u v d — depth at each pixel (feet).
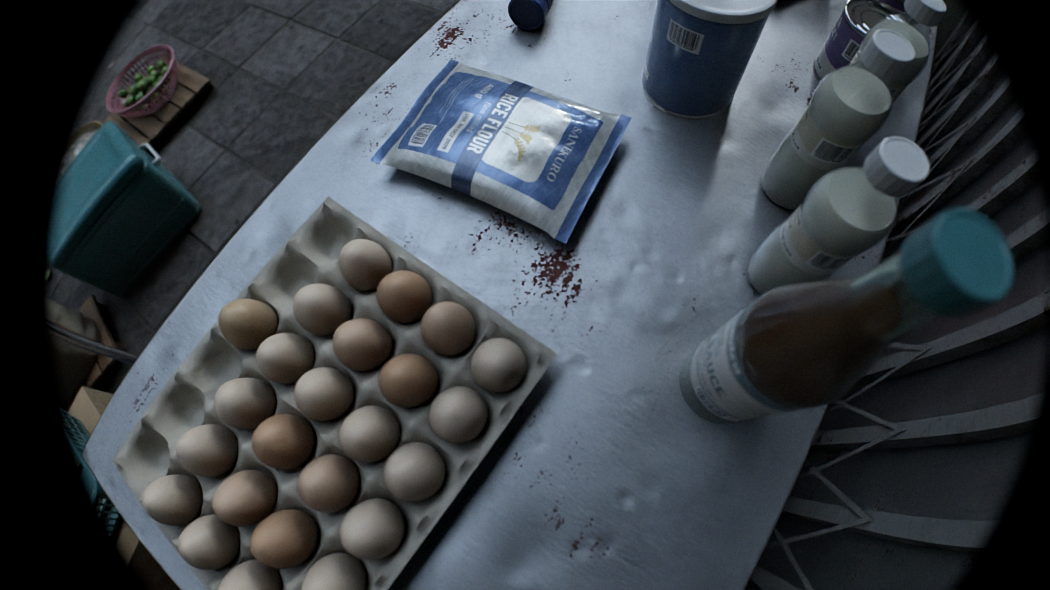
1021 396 1.023
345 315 1.167
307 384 1.001
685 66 1.278
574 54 1.591
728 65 1.250
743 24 1.112
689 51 1.225
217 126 4.814
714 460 1.093
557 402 1.158
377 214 1.380
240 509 0.927
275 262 1.244
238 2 5.690
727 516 1.044
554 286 1.273
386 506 0.972
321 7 5.473
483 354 1.022
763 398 0.737
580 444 1.119
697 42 1.186
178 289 4.079
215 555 0.913
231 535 0.969
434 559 1.034
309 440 1.052
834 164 1.103
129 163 3.425
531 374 1.104
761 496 1.057
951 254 0.378
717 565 1.006
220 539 0.934
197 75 4.901
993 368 1.211
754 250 1.291
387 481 0.940
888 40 0.831
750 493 1.061
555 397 1.163
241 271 1.329
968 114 2.135
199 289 1.313
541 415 1.148
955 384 1.367
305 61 5.104
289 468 1.028
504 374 1.018
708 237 1.310
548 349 1.122
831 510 1.561
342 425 0.992
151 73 4.663
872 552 1.314
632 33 1.623
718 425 1.122
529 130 1.310
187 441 0.962
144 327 3.950
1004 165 1.596
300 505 1.024
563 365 1.192
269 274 1.235
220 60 5.253
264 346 1.038
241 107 4.895
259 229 1.380
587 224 1.340
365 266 1.139
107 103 4.427
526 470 1.102
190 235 4.305
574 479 1.091
